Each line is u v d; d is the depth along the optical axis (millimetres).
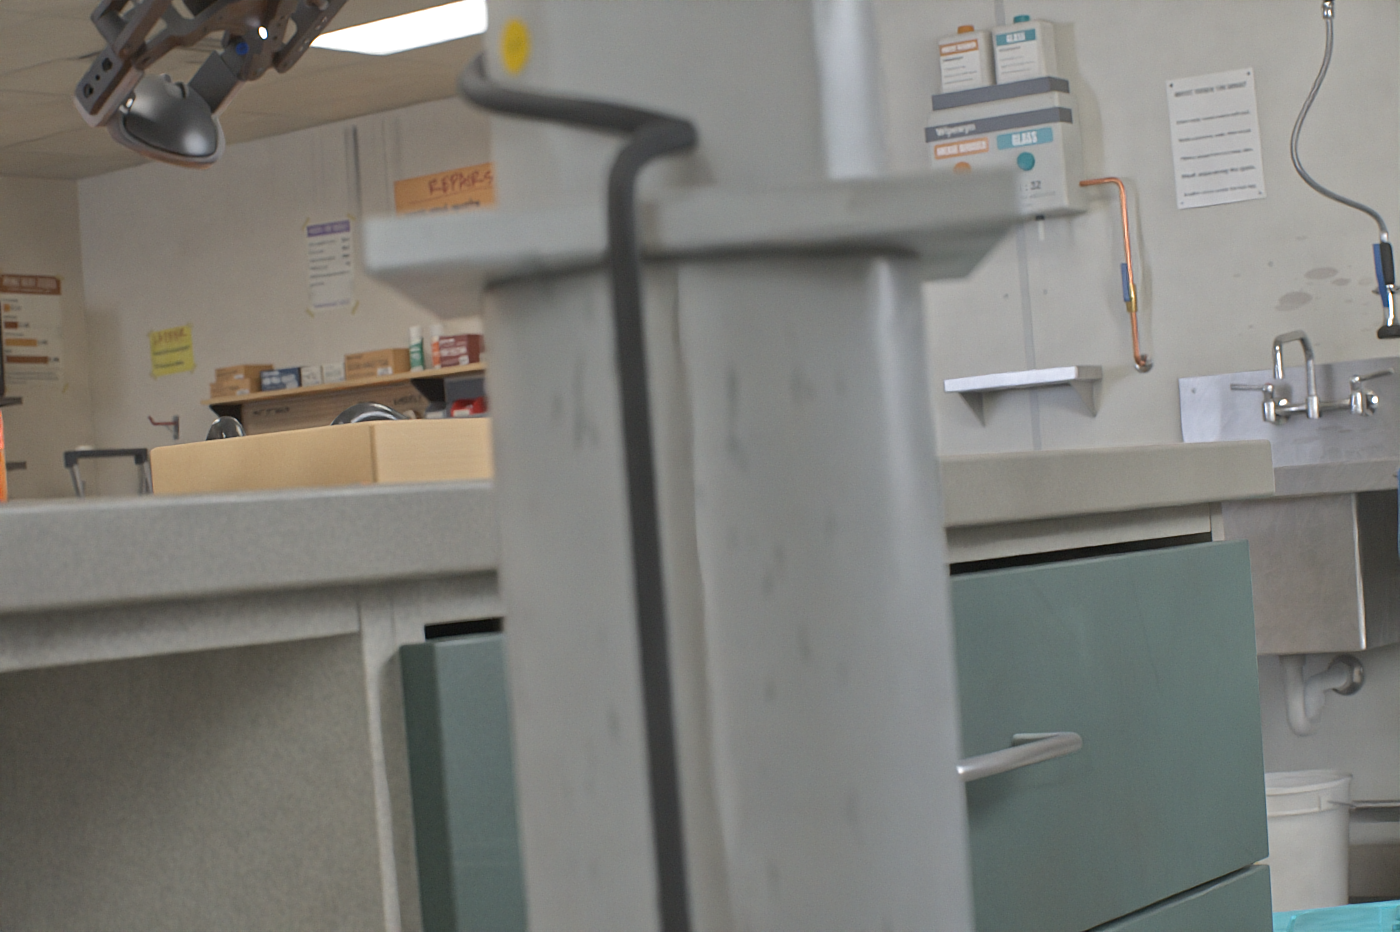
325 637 1025
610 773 581
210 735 1063
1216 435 5717
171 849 1079
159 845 1083
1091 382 5903
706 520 574
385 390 12241
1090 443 5921
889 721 585
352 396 12359
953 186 556
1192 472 1564
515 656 606
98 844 1105
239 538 922
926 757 593
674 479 575
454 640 1032
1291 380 5613
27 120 11533
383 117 12242
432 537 1006
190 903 1074
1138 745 1507
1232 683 1620
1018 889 1380
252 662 1048
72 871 1115
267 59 1283
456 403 11835
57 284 13291
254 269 12734
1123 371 5869
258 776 1049
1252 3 5662
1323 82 5574
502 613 1085
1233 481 1613
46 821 1123
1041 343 5984
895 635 588
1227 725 1610
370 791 1015
